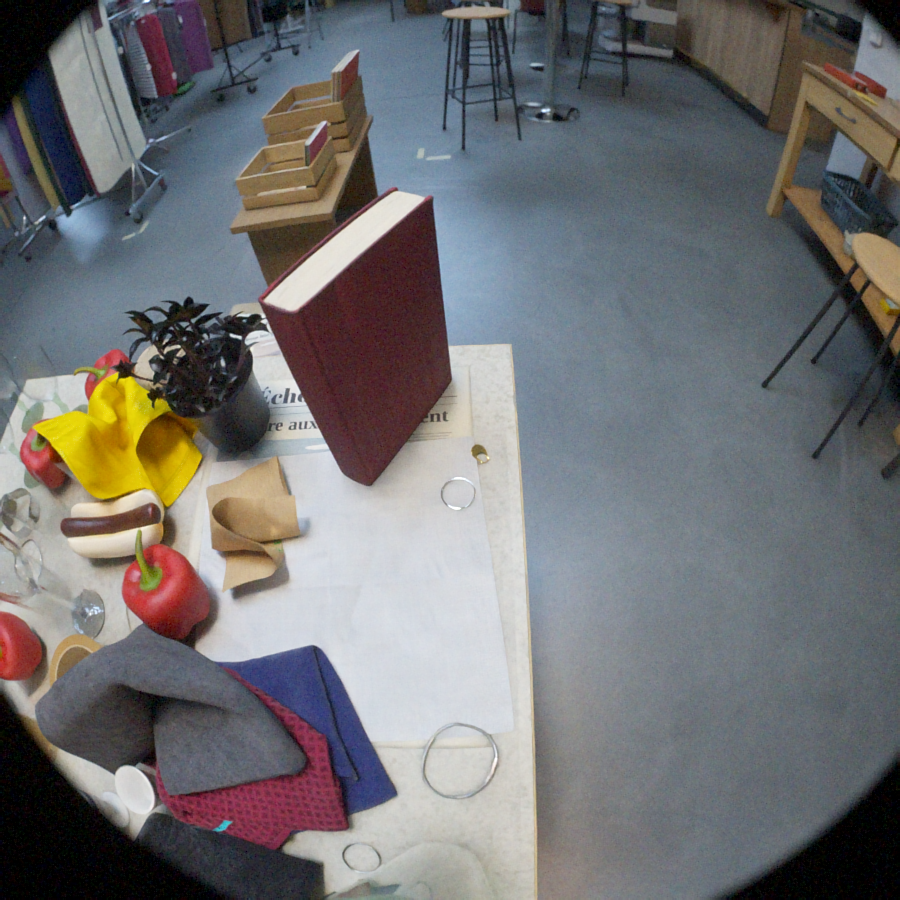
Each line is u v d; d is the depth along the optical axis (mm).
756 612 1021
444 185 2155
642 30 3711
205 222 2152
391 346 391
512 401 514
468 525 435
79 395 547
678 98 3033
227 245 1995
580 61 3557
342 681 351
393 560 418
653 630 1028
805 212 1750
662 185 2153
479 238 1889
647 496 1235
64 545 414
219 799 254
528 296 1681
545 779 837
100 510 402
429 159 2329
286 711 309
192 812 233
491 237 1891
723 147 2501
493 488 457
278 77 3813
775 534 1138
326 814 263
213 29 2993
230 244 1997
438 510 445
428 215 358
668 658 984
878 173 1705
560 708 938
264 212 1360
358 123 1643
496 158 2310
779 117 2714
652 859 677
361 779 297
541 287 1707
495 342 1561
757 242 1892
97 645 310
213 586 397
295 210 1347
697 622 1027
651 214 1990
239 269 1874
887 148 1072
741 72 2875
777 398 1397
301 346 305
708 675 945
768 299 1669
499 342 1561
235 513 398
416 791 298
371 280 331
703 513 1194
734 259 1810
